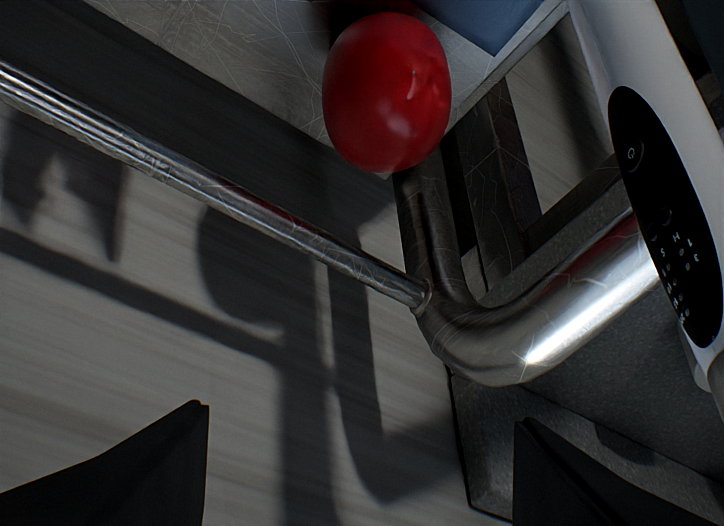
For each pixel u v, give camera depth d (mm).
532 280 459
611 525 81
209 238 415
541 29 401
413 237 392
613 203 437
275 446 377
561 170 736
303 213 473
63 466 308
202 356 375
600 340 478
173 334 371
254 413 379
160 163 305
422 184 406
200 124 453
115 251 373
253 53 360
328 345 432
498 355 332
